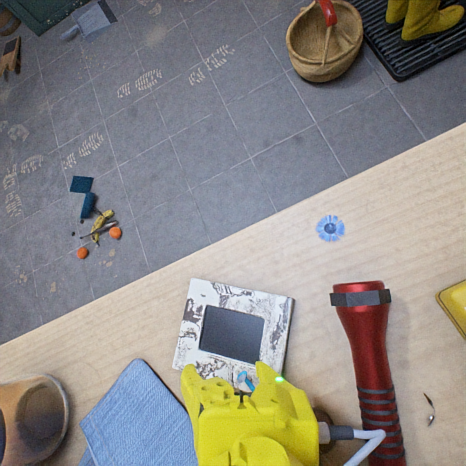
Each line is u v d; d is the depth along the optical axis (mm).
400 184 321
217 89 1490
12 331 1524
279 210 1265
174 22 1671
